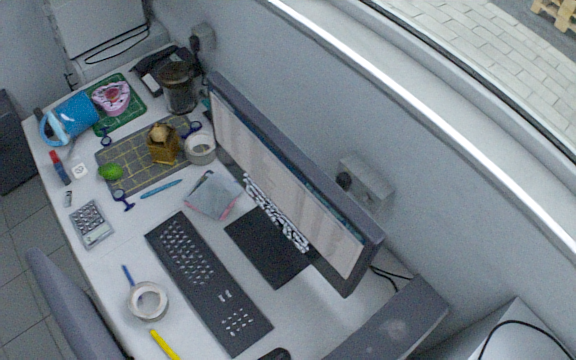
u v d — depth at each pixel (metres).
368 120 0.922
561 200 0.634
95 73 1.542
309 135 1.175
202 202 1.187
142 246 1.099
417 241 1.011
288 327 1.000
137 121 1.367
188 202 1.178
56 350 1.525
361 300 1.054
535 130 0.682
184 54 1.475
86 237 1.083
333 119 1.034
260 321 0.987
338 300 1.051
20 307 1.613
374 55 0.817
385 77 0.778
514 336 0.729
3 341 1.495
